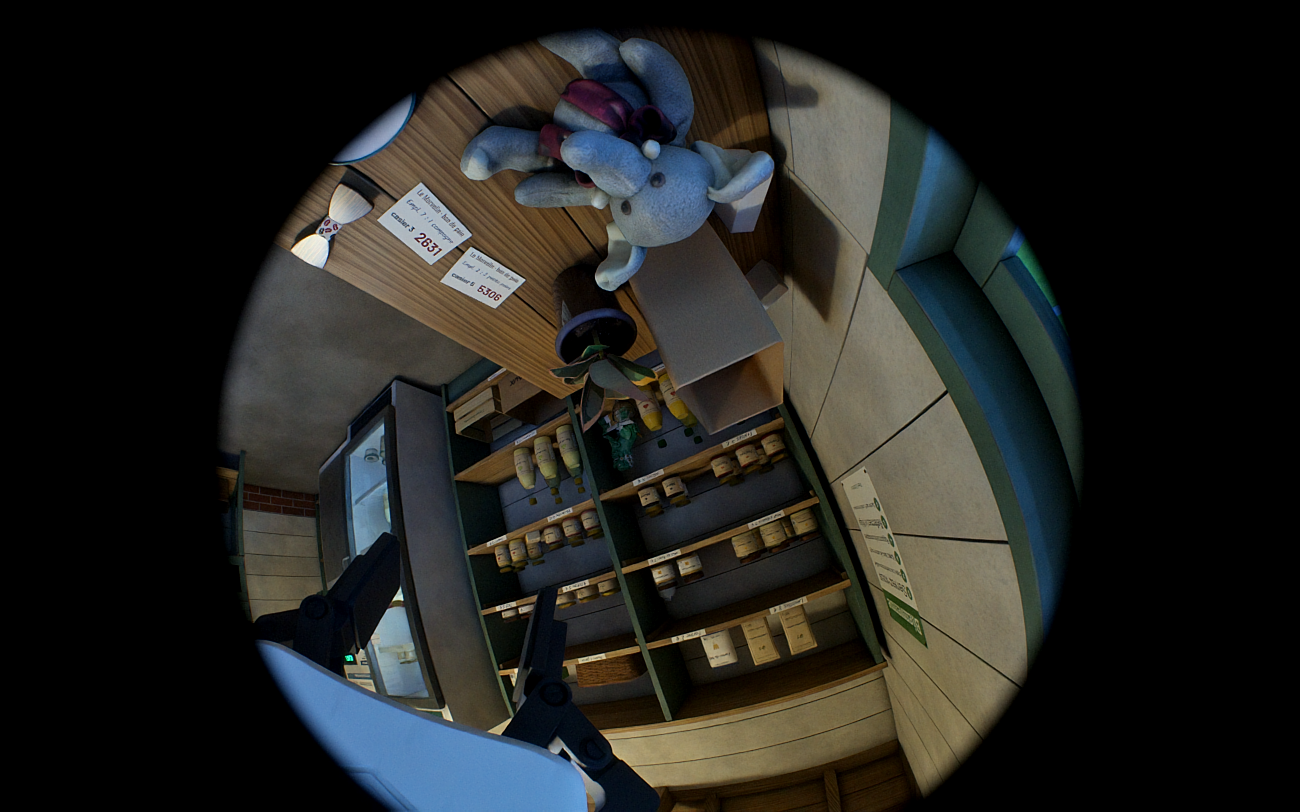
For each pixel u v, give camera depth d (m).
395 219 0.296
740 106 0.294
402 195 0.275
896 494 0.545
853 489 0.838
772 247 0.554
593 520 1.453
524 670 0.102
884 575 0.792
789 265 0.586
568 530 1.474
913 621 0.629
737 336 0.363
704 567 1.541
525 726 0.083
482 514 1.818
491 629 1.534
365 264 0.329
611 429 1.611
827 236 0.385
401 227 0.310
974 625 0.340
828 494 1.242
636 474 1.729
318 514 2.334
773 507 1.502
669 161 0.220
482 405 1.917
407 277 0.380
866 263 0.337
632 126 0.225
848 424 0.683
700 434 1.652
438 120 0.215
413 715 0.060
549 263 0.458
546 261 0.453
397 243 0.328
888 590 0.791
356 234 0.285
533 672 0.100
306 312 1.032
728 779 1.301
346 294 1.086
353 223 0.270
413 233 0.325
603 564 1.710
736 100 0.286
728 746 1.343
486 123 0.243
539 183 0.291
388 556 0.112
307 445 1.789
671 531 1.622
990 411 0.223
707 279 0.387
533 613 0.127
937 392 0.309
